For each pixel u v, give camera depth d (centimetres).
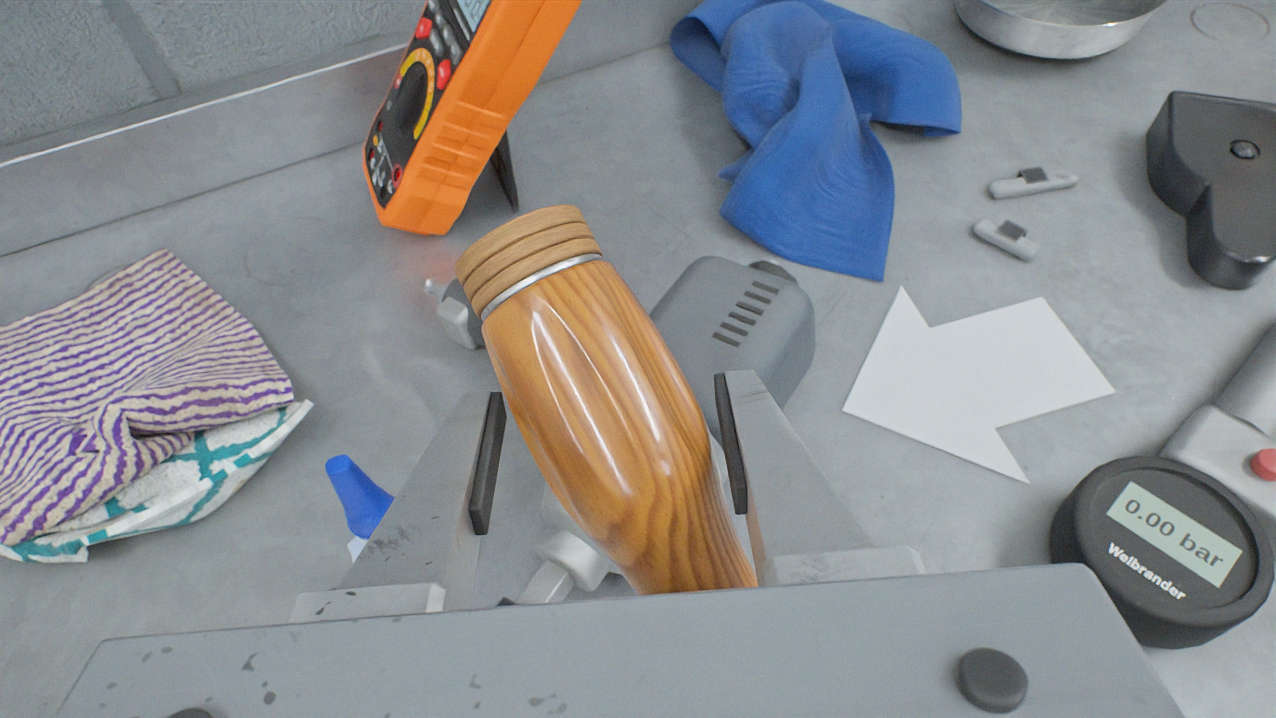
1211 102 51.8
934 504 40.6
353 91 55.3
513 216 53.4
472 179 49.2
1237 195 47.5
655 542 14.0
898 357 45.4
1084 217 50.9
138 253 53.1
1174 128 50.5
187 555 41.0
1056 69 59.2
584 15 58.5
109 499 40.7
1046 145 54.8
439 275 50.8
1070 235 50.1
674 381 14.7
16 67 48.0
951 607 8.5
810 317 39.5
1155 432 42.2
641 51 62.9
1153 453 41.6
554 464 14.2
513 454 43.3
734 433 14.2
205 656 8.7
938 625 8.3
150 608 39.5
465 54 43.3
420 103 47.2
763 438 13.7
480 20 42.5
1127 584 34.4
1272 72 57.8
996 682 7.5
